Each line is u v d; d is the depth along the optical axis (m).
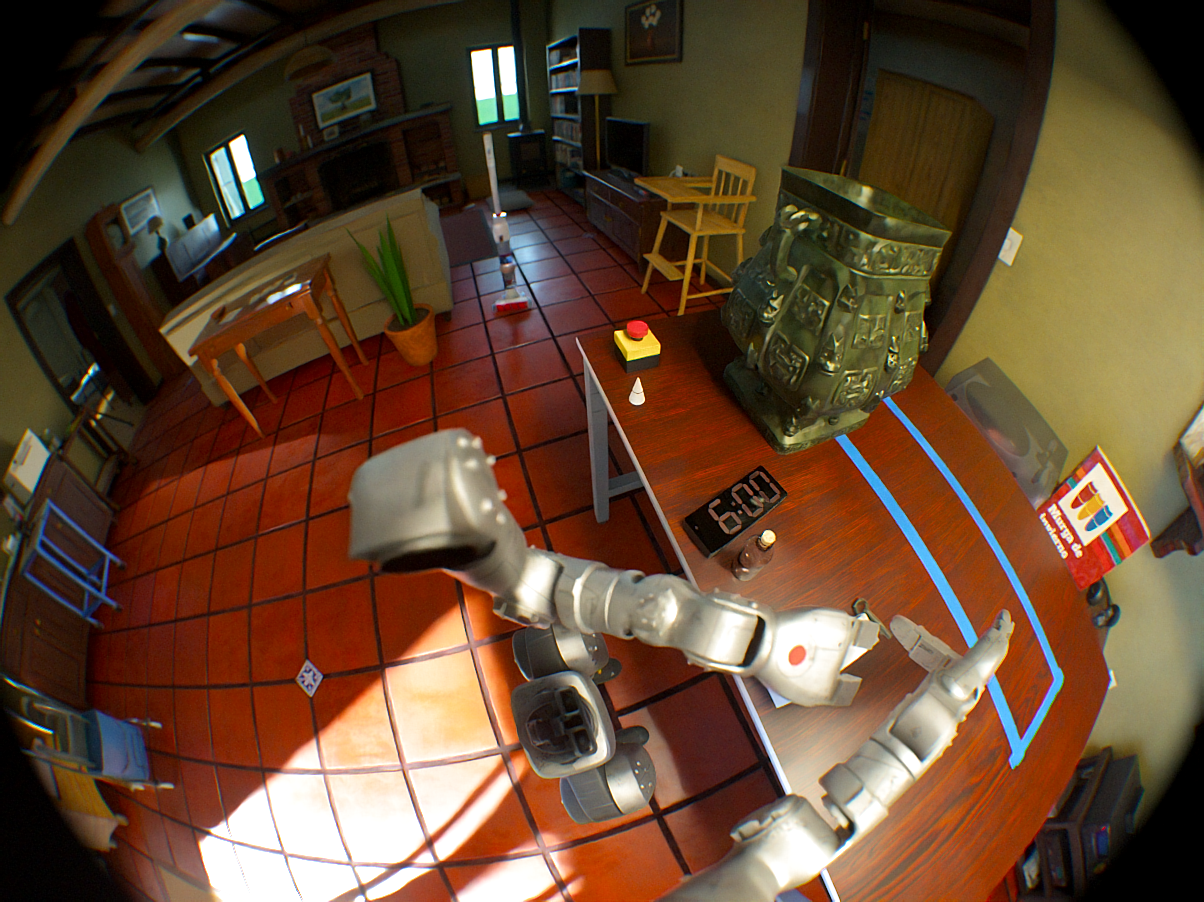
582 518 1.396
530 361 1.972
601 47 2.222
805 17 0.815
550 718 0.336
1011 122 0.953
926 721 0.155
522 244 3.030
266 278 1.431
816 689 0.233
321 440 1.652
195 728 0.617
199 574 1.096
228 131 2.145
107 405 2.184
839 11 0.708
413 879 0.521
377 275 1.590
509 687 1.007
